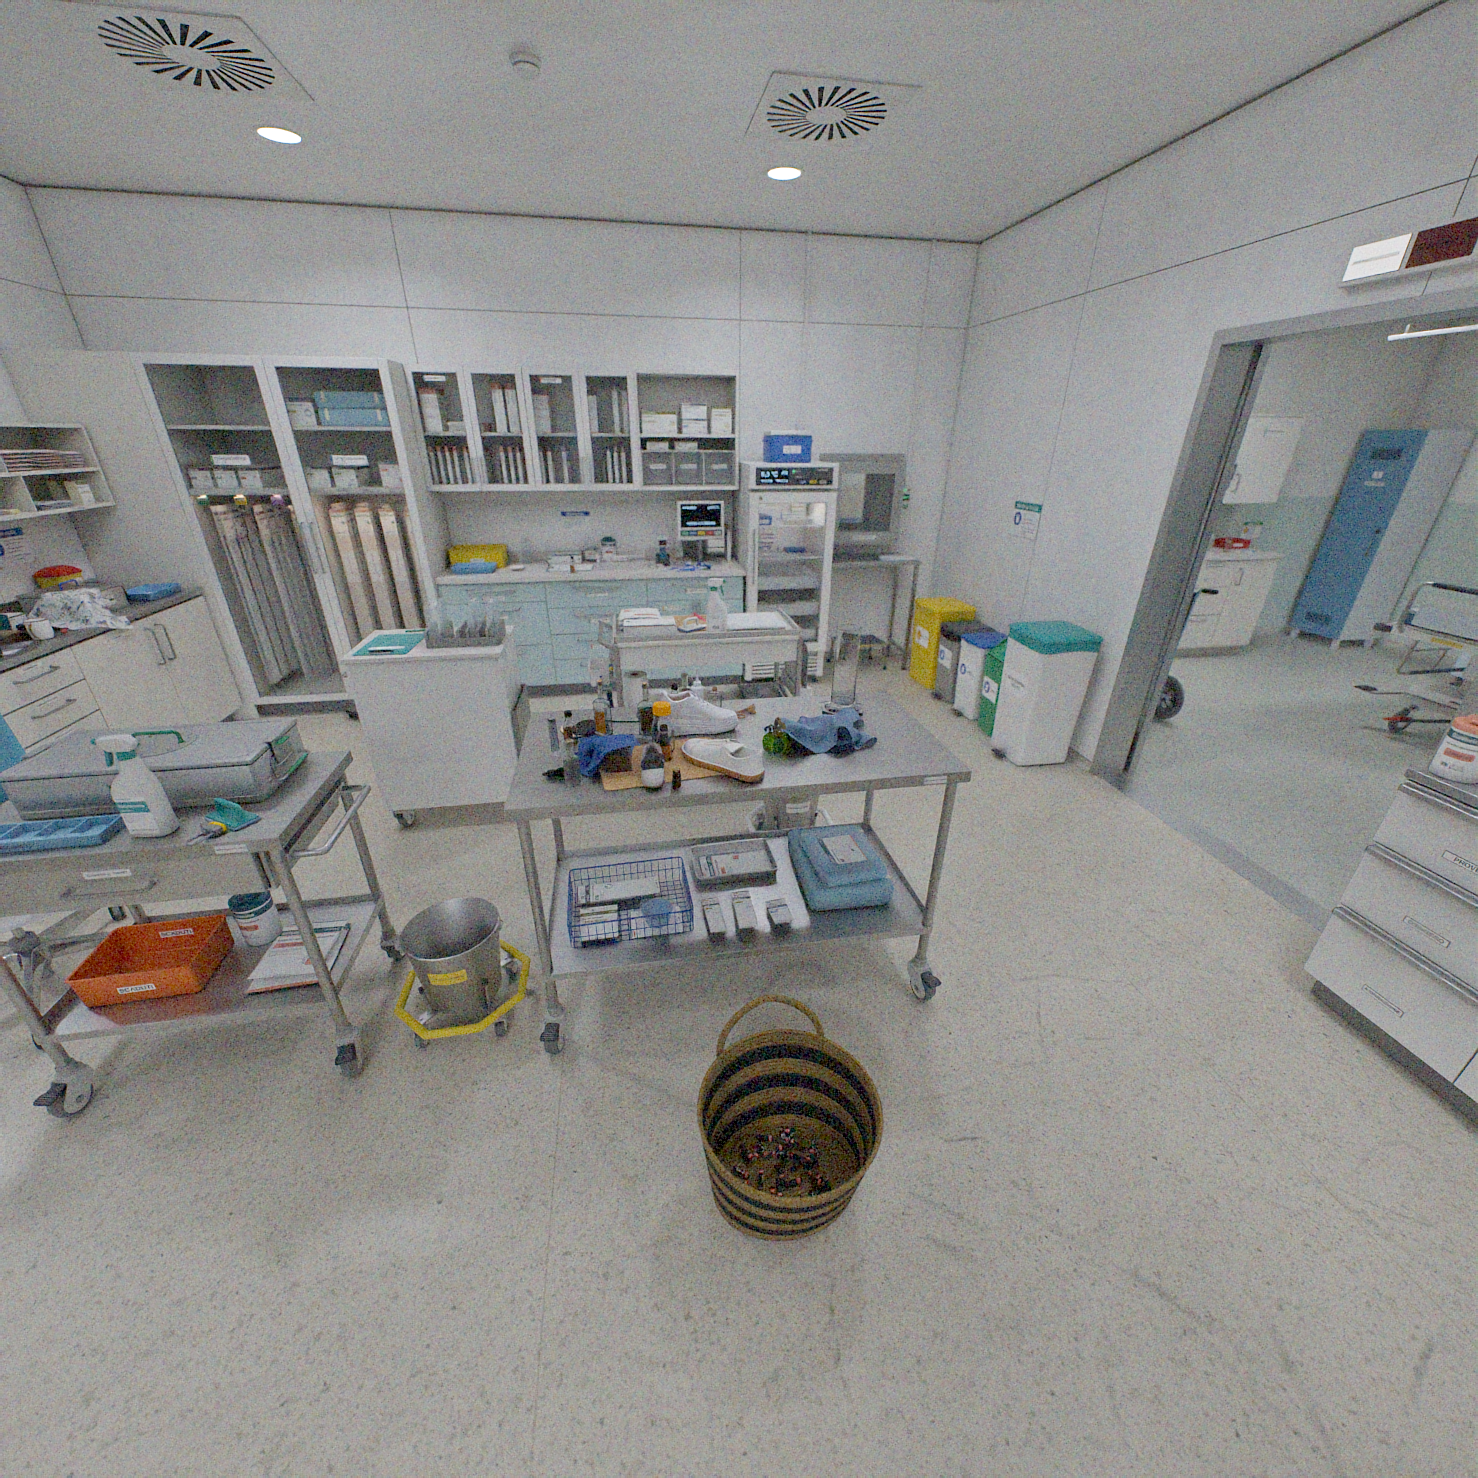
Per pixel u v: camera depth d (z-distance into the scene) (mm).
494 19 2107
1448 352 5357
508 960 2254
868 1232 1569
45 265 3644
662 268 4213
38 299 3583
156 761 1662
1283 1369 1343
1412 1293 1464
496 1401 1290
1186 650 5714
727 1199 1487
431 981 1954
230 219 3748
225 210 3727
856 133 2878
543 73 2419
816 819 2944
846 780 1780
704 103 2629
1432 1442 1246
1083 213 3496
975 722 4384
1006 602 4460
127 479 3655
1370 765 3843
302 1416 1269
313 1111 1839
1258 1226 1587
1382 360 5353
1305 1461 1222
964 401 4803
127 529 3760
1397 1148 1764
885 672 5304
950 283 4545
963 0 1998
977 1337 1387
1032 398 4029
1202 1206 1627
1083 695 3619
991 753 3955
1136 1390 1312
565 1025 2027
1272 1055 2028
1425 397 5530
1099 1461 1220
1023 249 4011
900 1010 2177
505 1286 1465
